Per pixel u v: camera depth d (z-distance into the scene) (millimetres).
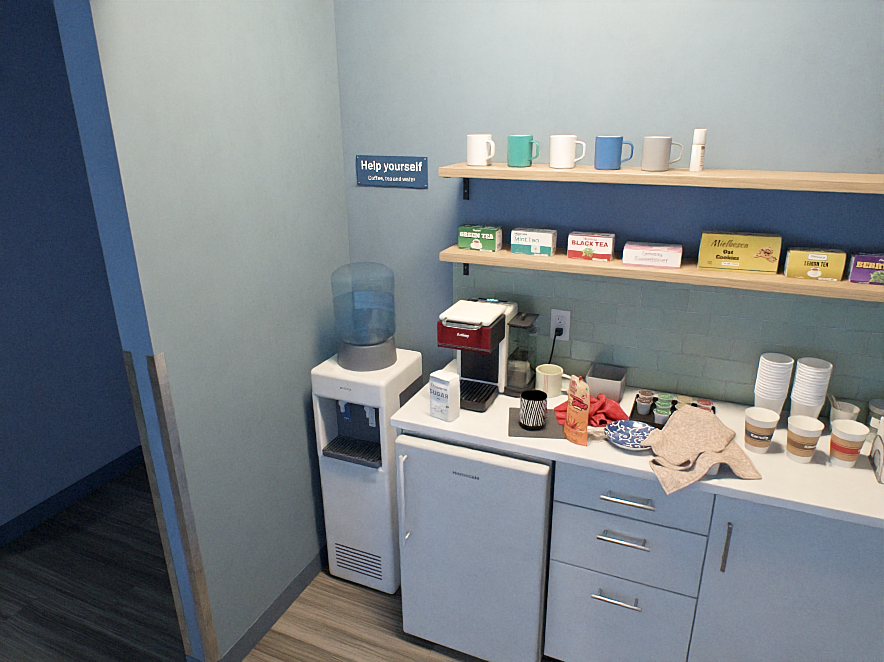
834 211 1773
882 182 1524
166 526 1882
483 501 1894
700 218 1924
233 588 2081
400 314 2485
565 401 2006
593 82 1922
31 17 2576
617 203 2010
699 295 1989
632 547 1750
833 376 1905
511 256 2011
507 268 2226
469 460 1866
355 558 2451
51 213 2768
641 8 1805
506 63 2009
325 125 2229
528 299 2232
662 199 1951
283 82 1989
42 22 2620
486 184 2167
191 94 1654
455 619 2104
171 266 1667
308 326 2292
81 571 2597
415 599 2151
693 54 1790
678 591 1786
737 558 1679
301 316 2244
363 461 2250
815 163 1754
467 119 2120
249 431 2056
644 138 1793
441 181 2232
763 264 1764
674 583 1783
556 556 1920
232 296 1900
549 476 1846
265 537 2211
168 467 1780
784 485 1606
